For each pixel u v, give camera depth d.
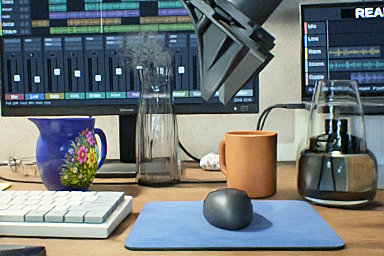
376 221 0.547
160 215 0.576
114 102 0.918
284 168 0.925
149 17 0.899
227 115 1.060
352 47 0.932
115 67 0.912
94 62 0.915
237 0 0.503
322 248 0.453
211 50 0.511
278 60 1.041
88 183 0.725
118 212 0.545
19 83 0.930
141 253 0.453
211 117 1.063
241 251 0.454
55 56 0.920
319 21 0.952
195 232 0.505
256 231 0.504
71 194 0.593
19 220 0.520
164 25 0.898
